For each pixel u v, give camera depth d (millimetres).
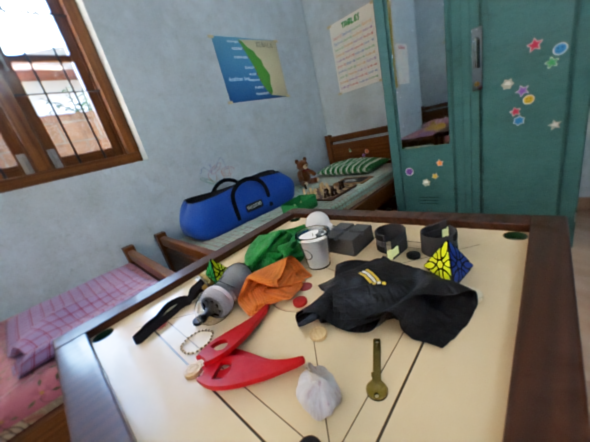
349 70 2296
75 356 520
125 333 589
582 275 1149
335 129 2631
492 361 333
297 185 2451
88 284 1215
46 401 681
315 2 2263
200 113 1748
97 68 1417
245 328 476
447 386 317
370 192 1840
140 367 475
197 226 1414
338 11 2165
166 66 1580
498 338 360
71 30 1375
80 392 426
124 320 643
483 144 1394
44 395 681
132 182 1491
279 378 384
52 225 1263
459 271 487
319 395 305
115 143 1553
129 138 1544
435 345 372
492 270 493
